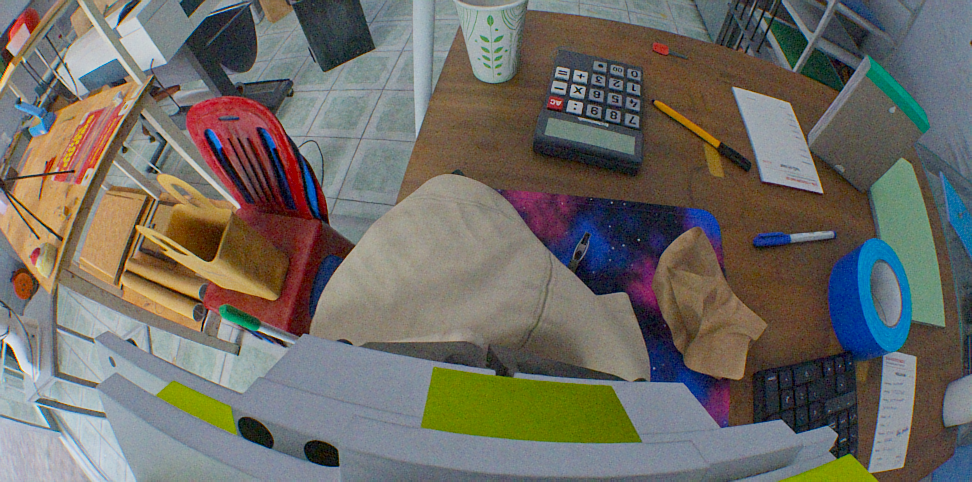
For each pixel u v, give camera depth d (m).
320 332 0.225
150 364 0.057
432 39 0.338
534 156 0.363
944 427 0.155
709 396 0.256
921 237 0.278
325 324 0.231
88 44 0.688
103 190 1.640
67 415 0.976
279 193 0.826
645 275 0.305
